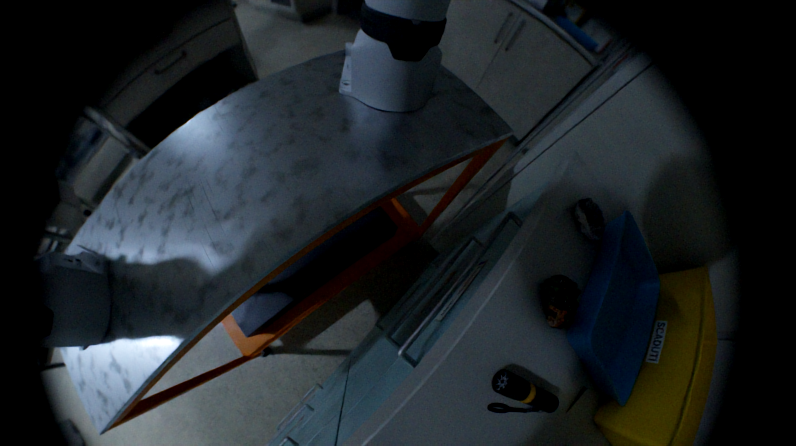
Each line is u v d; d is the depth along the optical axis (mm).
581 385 216
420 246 1139
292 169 234
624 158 195
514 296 203
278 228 226
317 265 737
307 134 240
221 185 217
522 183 408
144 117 470
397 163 256
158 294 192
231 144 221
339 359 1030
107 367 162
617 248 191
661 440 109
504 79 896
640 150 165
